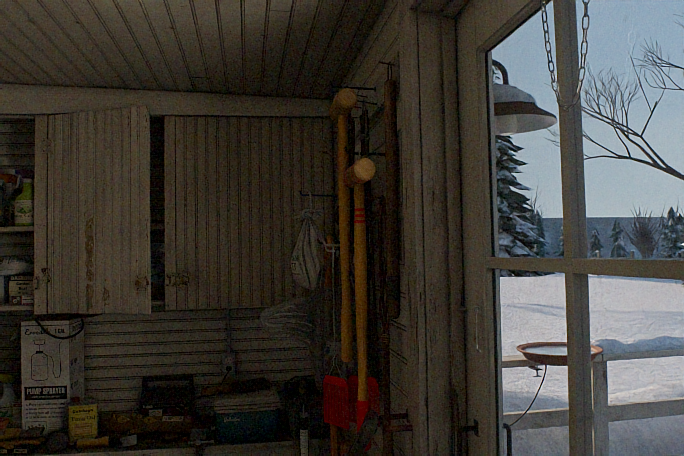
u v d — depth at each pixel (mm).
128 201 2324
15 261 2494
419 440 1271
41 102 2418
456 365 1269
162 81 2374
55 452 2258
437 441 1268
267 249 2554
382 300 1528
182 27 1795
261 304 2540
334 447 1891
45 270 2400
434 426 1268
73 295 2367
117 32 1838
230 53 2031
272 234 2561
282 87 2446
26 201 2442
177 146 2512
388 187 1413
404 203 1373
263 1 1605
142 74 2282
